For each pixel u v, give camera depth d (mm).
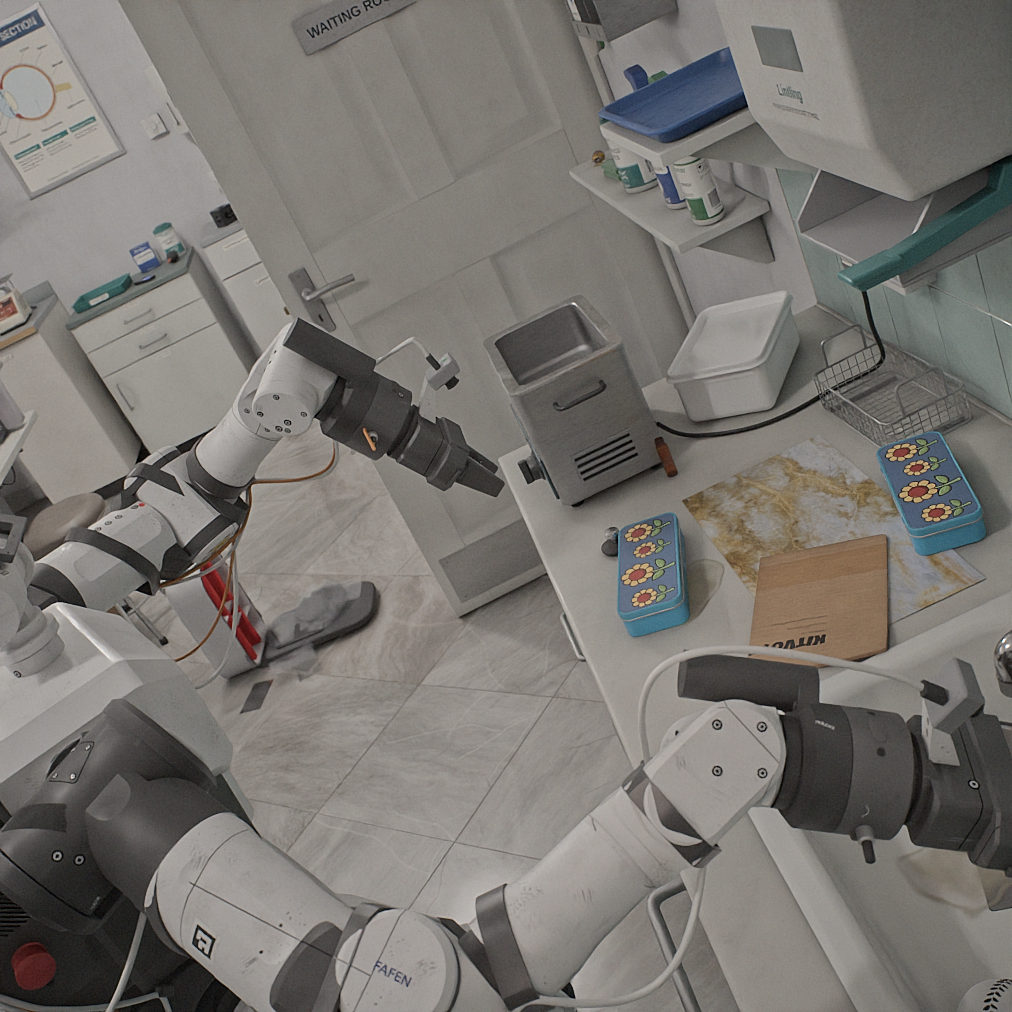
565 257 2960
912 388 1579
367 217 2824
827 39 972
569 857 768
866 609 1232
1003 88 994
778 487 1510
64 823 822
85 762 843
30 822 825
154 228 5564
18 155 5322
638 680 1301
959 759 800
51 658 1026
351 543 4031
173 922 790
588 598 1480
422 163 2791
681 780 751
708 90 1620
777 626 1270
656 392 1902
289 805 2914
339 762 2979
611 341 1603
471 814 2603
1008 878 1052
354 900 1352
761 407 1686
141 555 1332
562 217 2914
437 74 2721
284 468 4915
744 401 1690
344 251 2835
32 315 5322
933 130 999
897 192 1030
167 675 1006
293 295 2852
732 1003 1940
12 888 800
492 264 2925
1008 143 1016
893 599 1234
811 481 1489
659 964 2064
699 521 1520
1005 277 1258
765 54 1124
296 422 1230
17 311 5164
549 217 2907
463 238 2883
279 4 2594
